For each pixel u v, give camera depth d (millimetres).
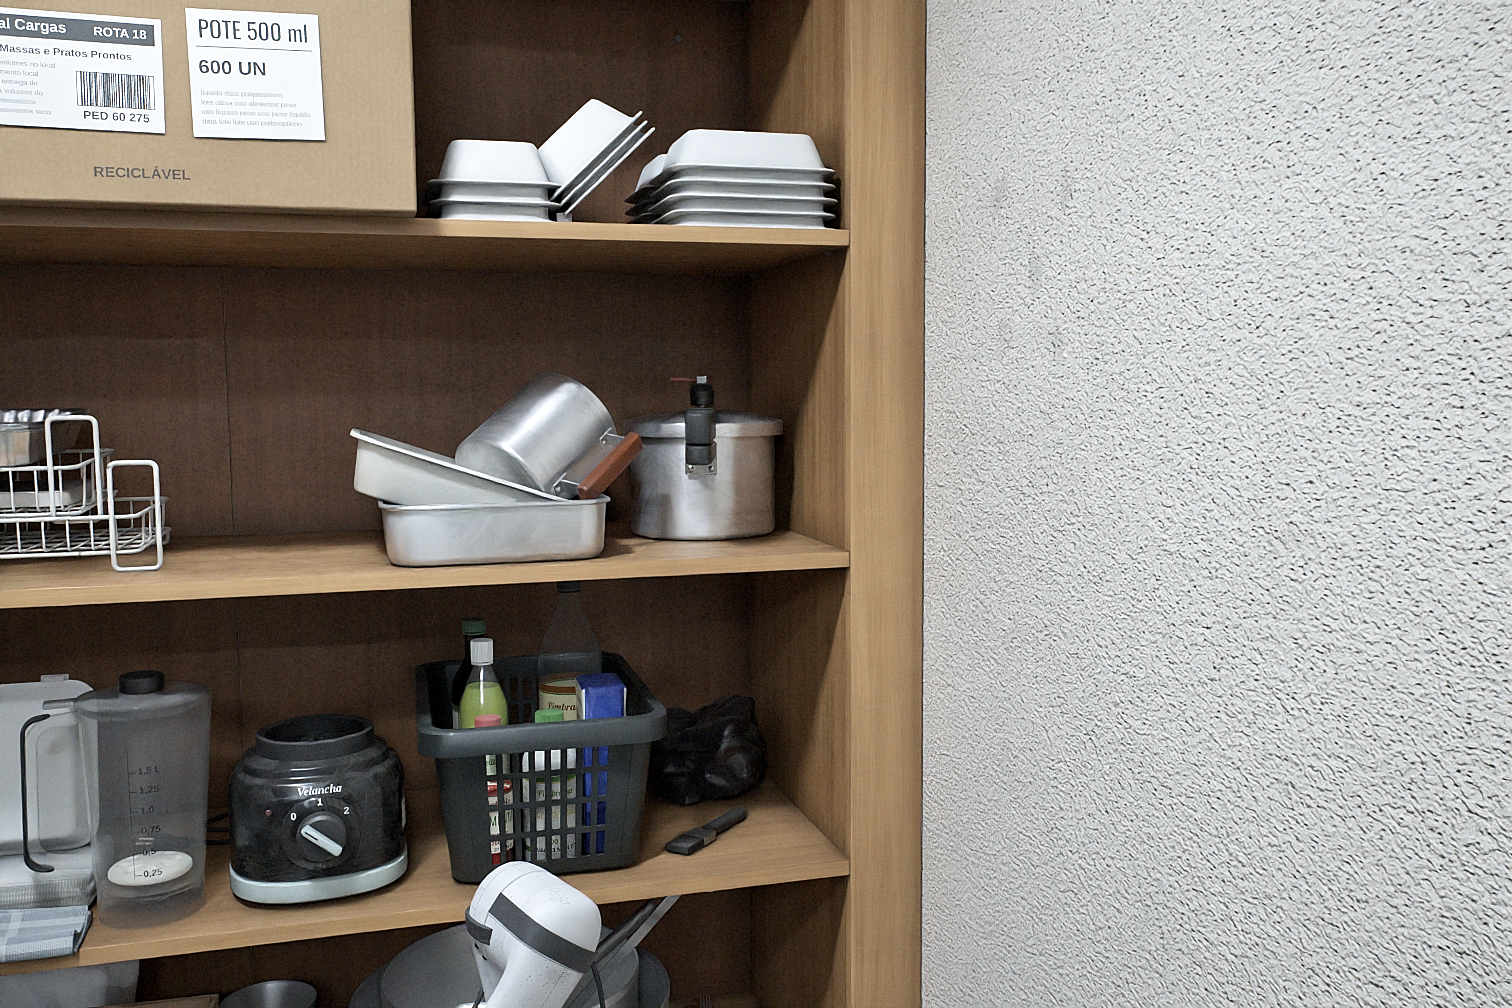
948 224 1525
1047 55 1292
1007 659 1416
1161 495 1127
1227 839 1054
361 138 1357
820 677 1721
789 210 1563
